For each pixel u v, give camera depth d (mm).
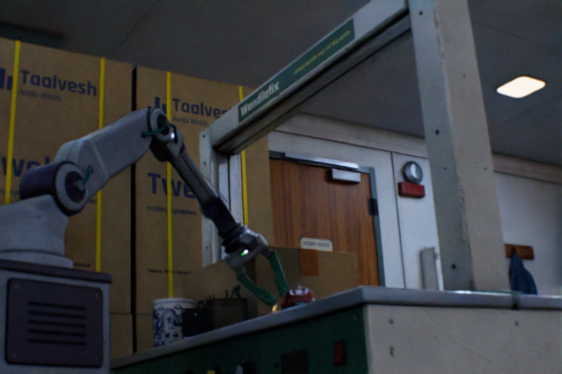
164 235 2239
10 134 2069
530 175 5316
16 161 2058
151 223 2228
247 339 1303
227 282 1698
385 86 4081
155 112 1318
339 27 1627
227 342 1362
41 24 3257
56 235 996
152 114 1311
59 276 922
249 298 1606
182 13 3256
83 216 2119
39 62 2178
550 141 5031
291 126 4281
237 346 1330
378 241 4394
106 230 2144
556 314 1246
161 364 1599
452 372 1085
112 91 2282
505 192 5137
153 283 2176
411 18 1423
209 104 2457
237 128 1982
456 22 1391
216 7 3227
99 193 2164
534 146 5109
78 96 2216
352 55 1606
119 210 2184
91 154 1135
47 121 2140
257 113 1898
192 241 2282
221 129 2054
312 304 1128
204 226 2073
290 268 1644
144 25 3331
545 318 1228
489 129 4764
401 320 1062
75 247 2080
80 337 920
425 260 4498
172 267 2223
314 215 4207
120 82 2305
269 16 3324
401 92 4166
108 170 1173
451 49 1359
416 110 4416
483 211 1279
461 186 1269
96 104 2241
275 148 4197
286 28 3433
